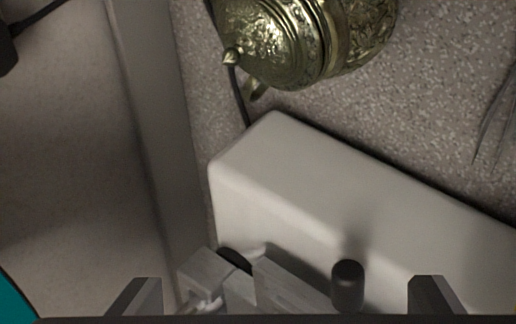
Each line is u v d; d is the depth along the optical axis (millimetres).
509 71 484
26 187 669
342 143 613
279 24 445
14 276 706
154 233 847
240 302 627
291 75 472
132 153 758
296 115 658
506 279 513
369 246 539
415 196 568
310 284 604
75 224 739
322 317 142
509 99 497
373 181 581
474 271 519
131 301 188
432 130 559
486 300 503
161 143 765
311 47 450
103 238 782
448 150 560
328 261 565
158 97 731
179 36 708
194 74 728
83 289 793
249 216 606
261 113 692
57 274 751
